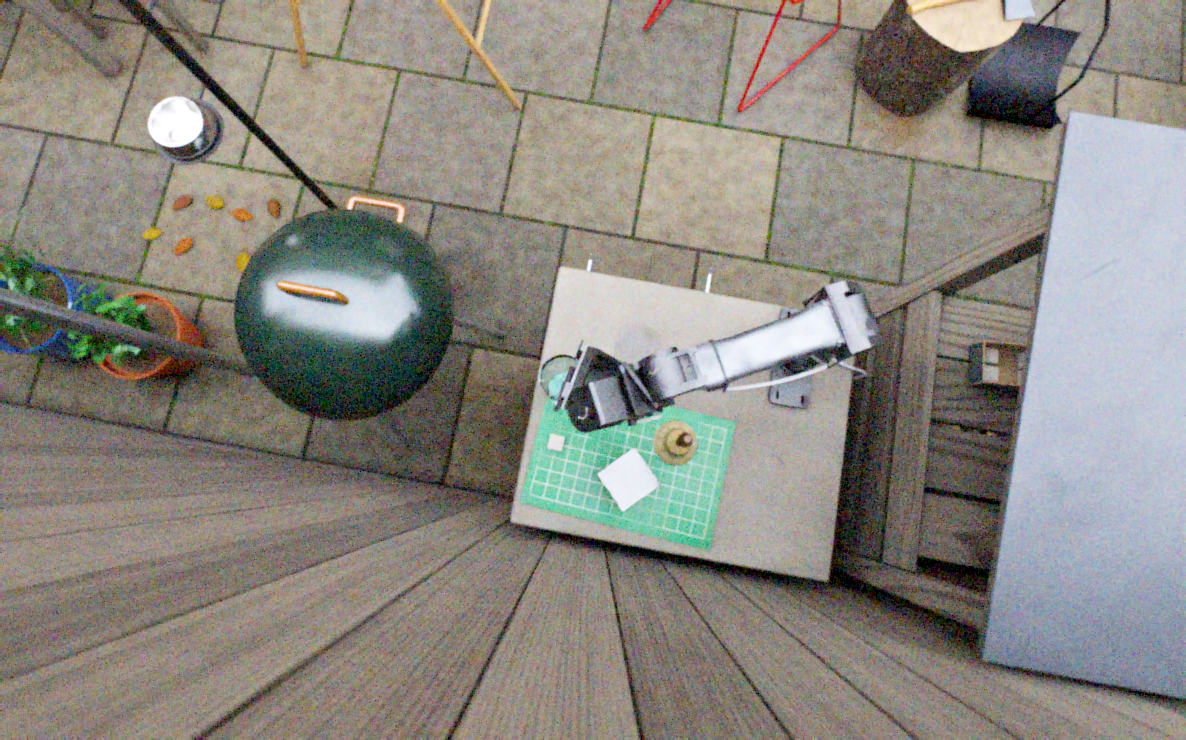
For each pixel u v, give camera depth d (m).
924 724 0.495
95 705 0.293
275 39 2.225
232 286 2.080
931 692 0.595
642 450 1.161
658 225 2.129
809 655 0.655
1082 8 2.275
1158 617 0.731
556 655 0.496
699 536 1.137
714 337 1.200
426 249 1.357
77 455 1.132
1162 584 0.732
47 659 0.331
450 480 1.986
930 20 1.859
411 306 1.270
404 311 1.259
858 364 1.387
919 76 1.999
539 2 2.258
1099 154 0.749
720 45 2.238
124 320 1.753
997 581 0.734
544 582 0.774
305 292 1.169
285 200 2.129
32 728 0.265
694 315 1.206
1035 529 0.736
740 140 2.181
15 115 2.168
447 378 2.038
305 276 1.225
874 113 2.201
